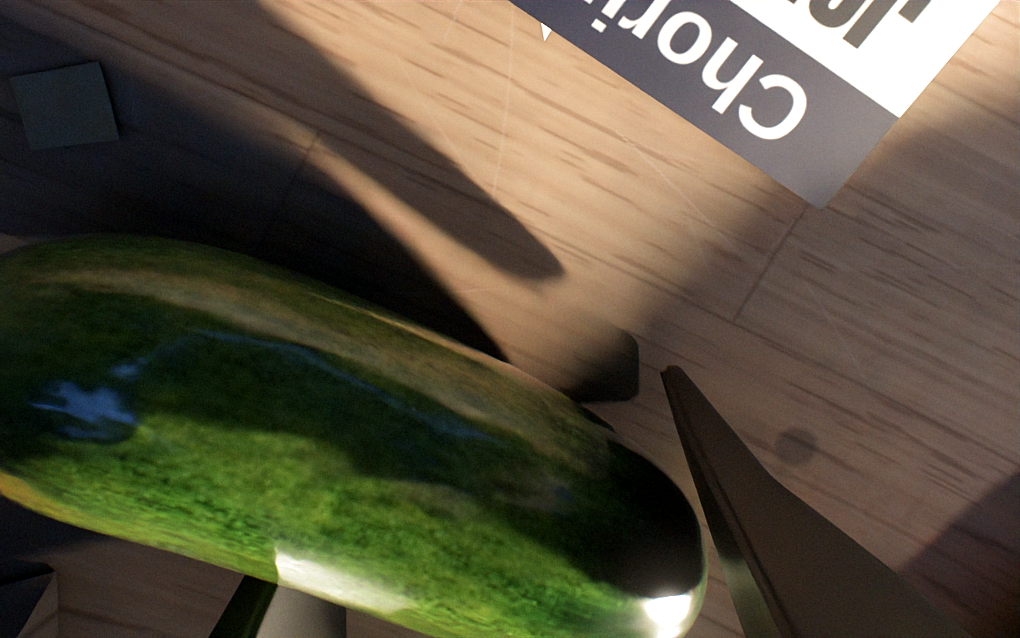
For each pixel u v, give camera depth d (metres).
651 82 0.112
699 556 0.108
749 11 0.110
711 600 0.134
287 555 0.090
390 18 0.110
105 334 0.087
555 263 0.119
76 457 0.085
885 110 0.114
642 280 0.121
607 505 0.101
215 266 0.097
